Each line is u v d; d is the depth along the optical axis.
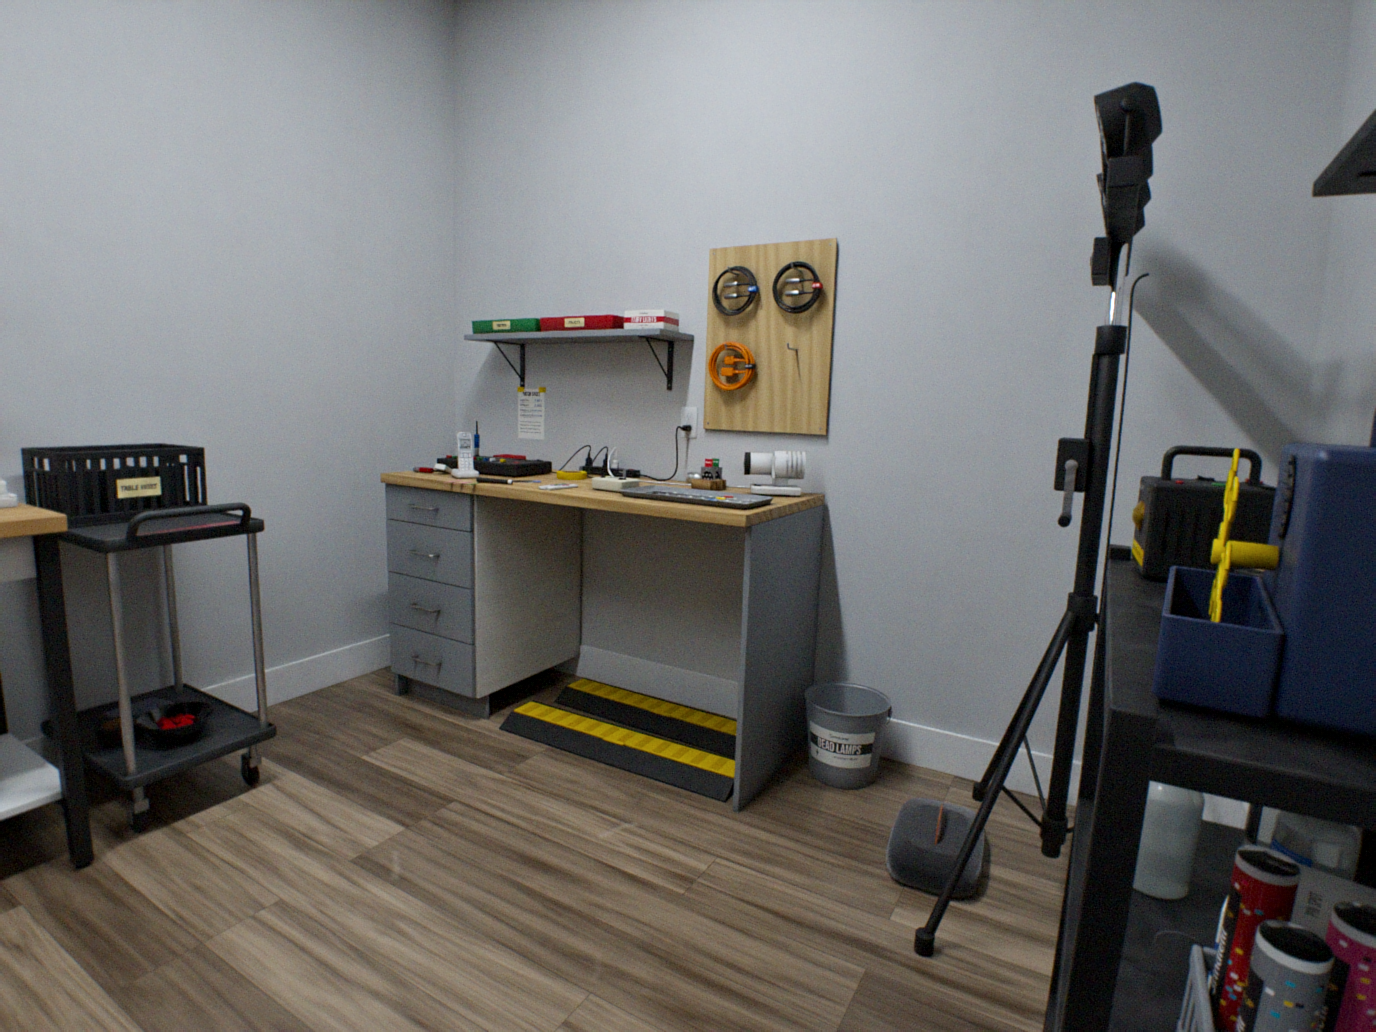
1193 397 1.926
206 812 1.983
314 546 2.806
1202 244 1.877
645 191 2.714
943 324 2.234
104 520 1.916
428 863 1.814
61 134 1.976
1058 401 2.095
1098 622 1.618
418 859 1.829
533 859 1.850
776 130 2.433
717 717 2.642
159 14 2.147
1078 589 1.659
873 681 2.471
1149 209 1.928
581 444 2.994
